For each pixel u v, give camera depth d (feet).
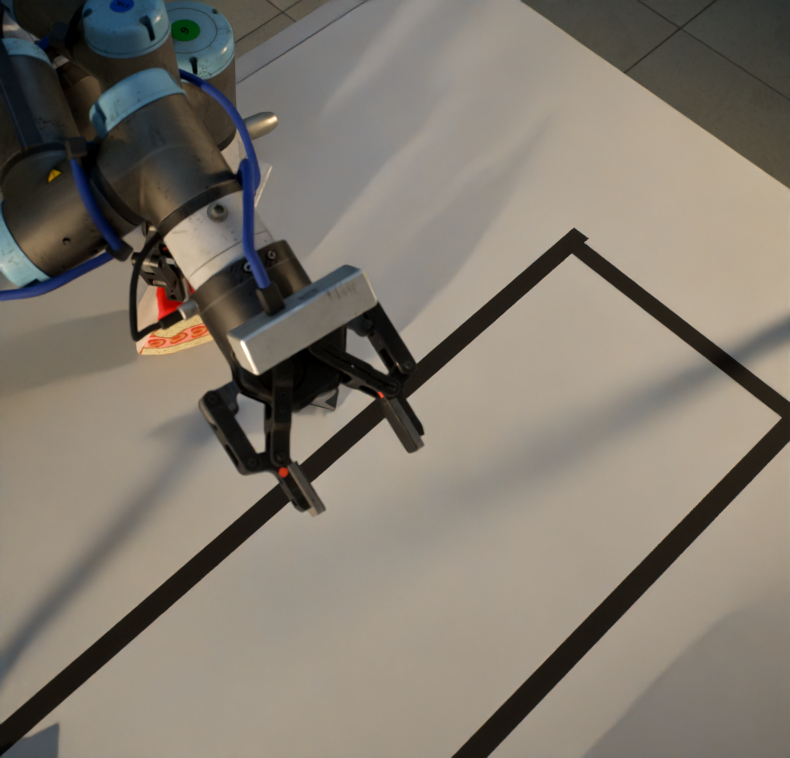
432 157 4.520
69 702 3.377
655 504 3.836
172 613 3.532
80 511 3.676
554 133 4.629
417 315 4.144
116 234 2.723
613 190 4.503
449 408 3.962
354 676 3.475
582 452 3.914
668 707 3.498
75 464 3.756
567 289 4.250
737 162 4.622
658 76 8.573
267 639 3.513
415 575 3.650
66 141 2.609
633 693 3.512
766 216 4.493
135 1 3.065
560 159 4.563
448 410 3.958
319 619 3.556
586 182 4.513
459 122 4.622
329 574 3.631
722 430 3.997
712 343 4.175
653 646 3.591
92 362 3.950
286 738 3.370
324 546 3.677
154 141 2.619
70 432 3.812
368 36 4.825
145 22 3.044
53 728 3.337
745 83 8.601
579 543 3.746
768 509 3.858
